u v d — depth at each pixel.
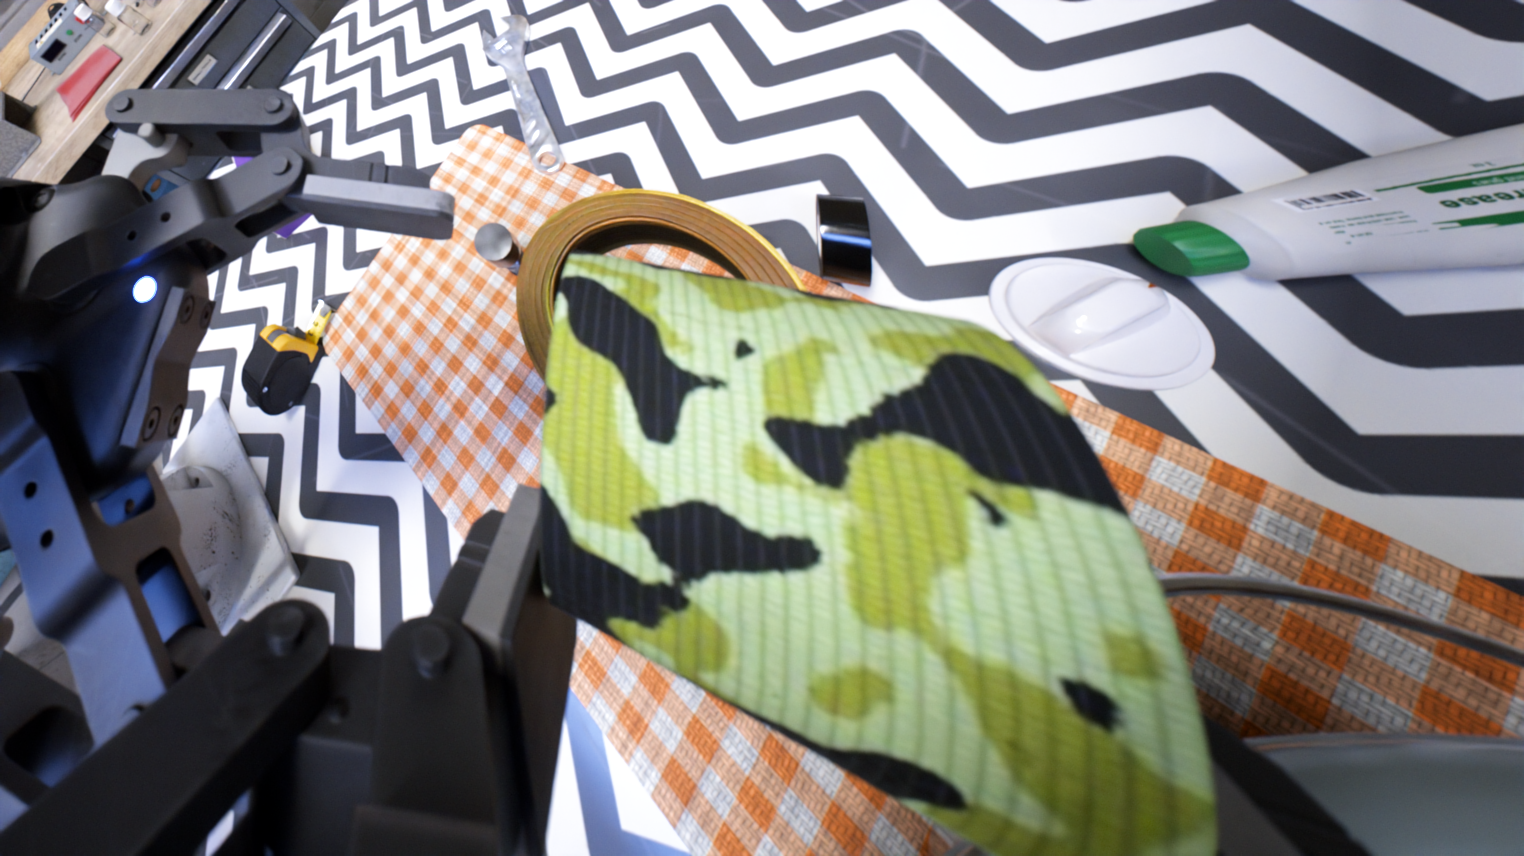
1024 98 0.292
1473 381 0.183
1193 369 0.214
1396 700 0.164
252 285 0.580
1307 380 0.201
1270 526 0.189
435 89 0.580
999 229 0.270
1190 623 0.188
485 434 0.358
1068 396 0.230
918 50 0.334
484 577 0.071
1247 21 0.259
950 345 0.059
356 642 0.337
